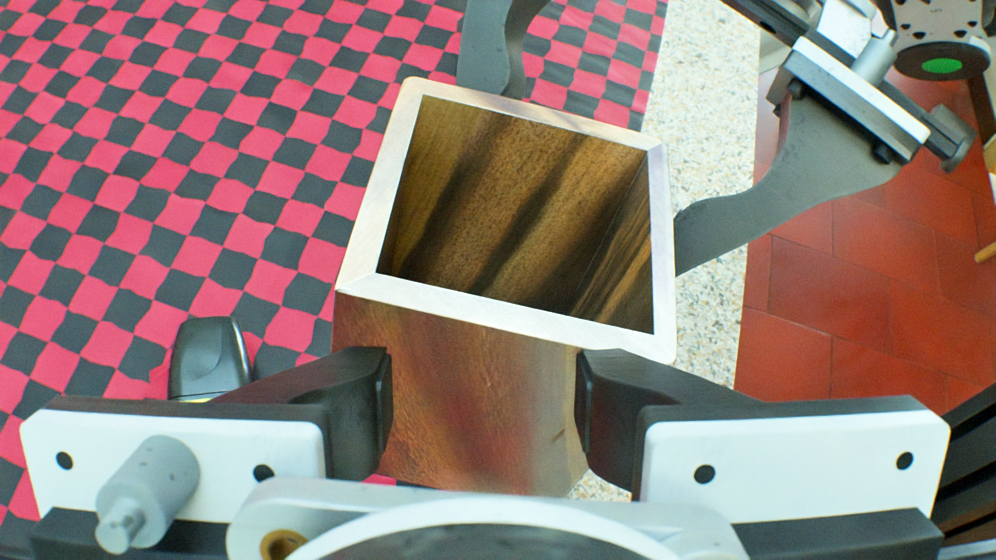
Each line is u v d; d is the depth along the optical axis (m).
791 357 1.404
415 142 0.215
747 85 0.543
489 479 0.226
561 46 0.527
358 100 0.471
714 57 0.553
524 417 0.191
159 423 0.091
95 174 0.409
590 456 0.150
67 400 0.096
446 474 0.227
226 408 0.097
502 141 0.211
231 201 0.416
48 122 0.425
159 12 0.485
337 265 0.406
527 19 0.231
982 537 0.323
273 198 0.423
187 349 0.345
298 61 0.480
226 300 0.387
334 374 0.144
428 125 0.209
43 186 0.401
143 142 0.429
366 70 0.485
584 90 0.508
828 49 0.192
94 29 0.470
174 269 0.390
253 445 0.089
